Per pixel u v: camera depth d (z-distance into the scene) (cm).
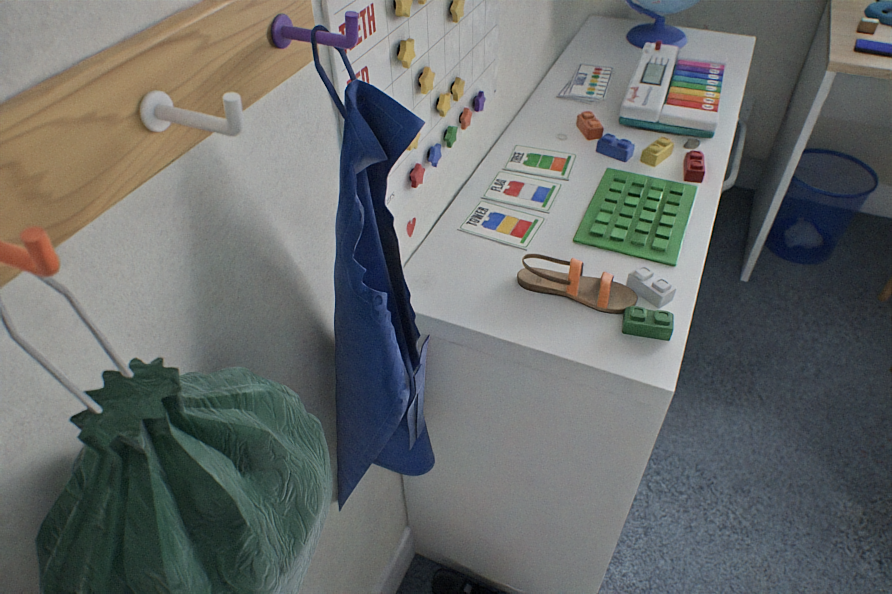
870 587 131.4
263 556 45.3
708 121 110.4
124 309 45.0
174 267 48.5
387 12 66.1
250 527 42.8
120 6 38.2
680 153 109.9
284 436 49.5
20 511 41.5
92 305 42.3
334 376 79.8
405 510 127.0
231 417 42.0
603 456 86.9
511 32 106.5
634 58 138.1
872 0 175.4
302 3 51.1
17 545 42.0
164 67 40.2
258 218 56.5
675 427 160.7
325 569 95.2
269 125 54.3
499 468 100.5
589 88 126.8
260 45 47.9
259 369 63.4
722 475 150.7
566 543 107.5
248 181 53.8
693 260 89.5
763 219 186.4
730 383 170.4
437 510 120.0
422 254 91.6
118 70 37.2
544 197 100.9
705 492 147.6
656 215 96.3
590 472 90.7
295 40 51.6
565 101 124.4
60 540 35.7
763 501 145.7
